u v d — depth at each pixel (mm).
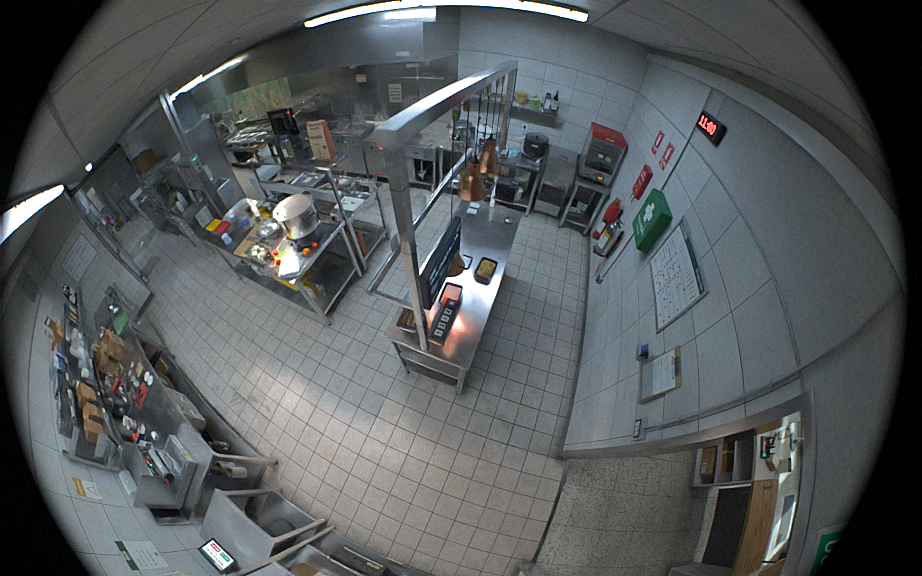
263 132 4169
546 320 2763
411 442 2071
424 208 1537
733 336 654
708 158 932
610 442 1310
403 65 2880
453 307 1494
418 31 1732
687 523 1375
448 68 2776
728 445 1417
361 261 2903
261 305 2772
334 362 2445
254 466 1616
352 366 2434
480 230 2211
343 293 2897
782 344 391
